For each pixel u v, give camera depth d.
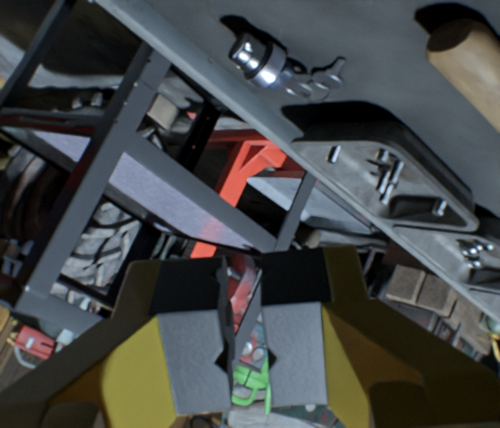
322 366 0.093
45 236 1.329
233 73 0.492
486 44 0.312
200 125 2.306
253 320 1.780
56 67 3.261
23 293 1.289
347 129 0.467
